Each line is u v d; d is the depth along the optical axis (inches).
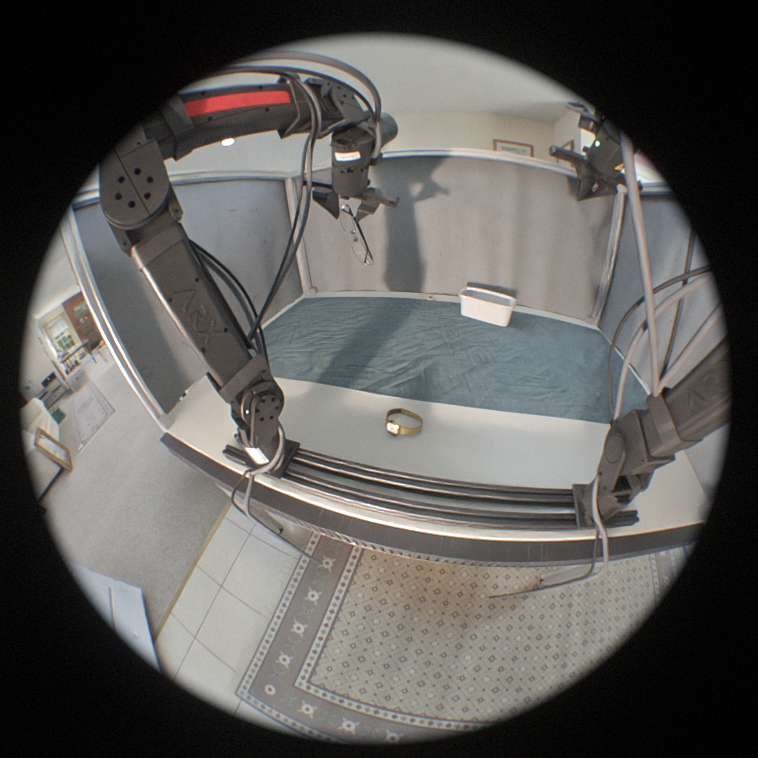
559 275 25.76
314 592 27.97
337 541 35.34
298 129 6.43
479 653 17.49
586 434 12.90
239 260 24.54
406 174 23.80
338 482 12.91
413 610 25.08
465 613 23.32
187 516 36.93
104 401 75.36
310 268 37.72
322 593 27.90
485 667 15.38
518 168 18.18
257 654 17.96
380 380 19.49
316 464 13.04
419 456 13.85
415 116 61.03
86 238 6.49
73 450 47.87
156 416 16.06
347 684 15.53
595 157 4.78
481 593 25.40
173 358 18.90
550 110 32.29
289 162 116.93
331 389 19.18
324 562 32.28
